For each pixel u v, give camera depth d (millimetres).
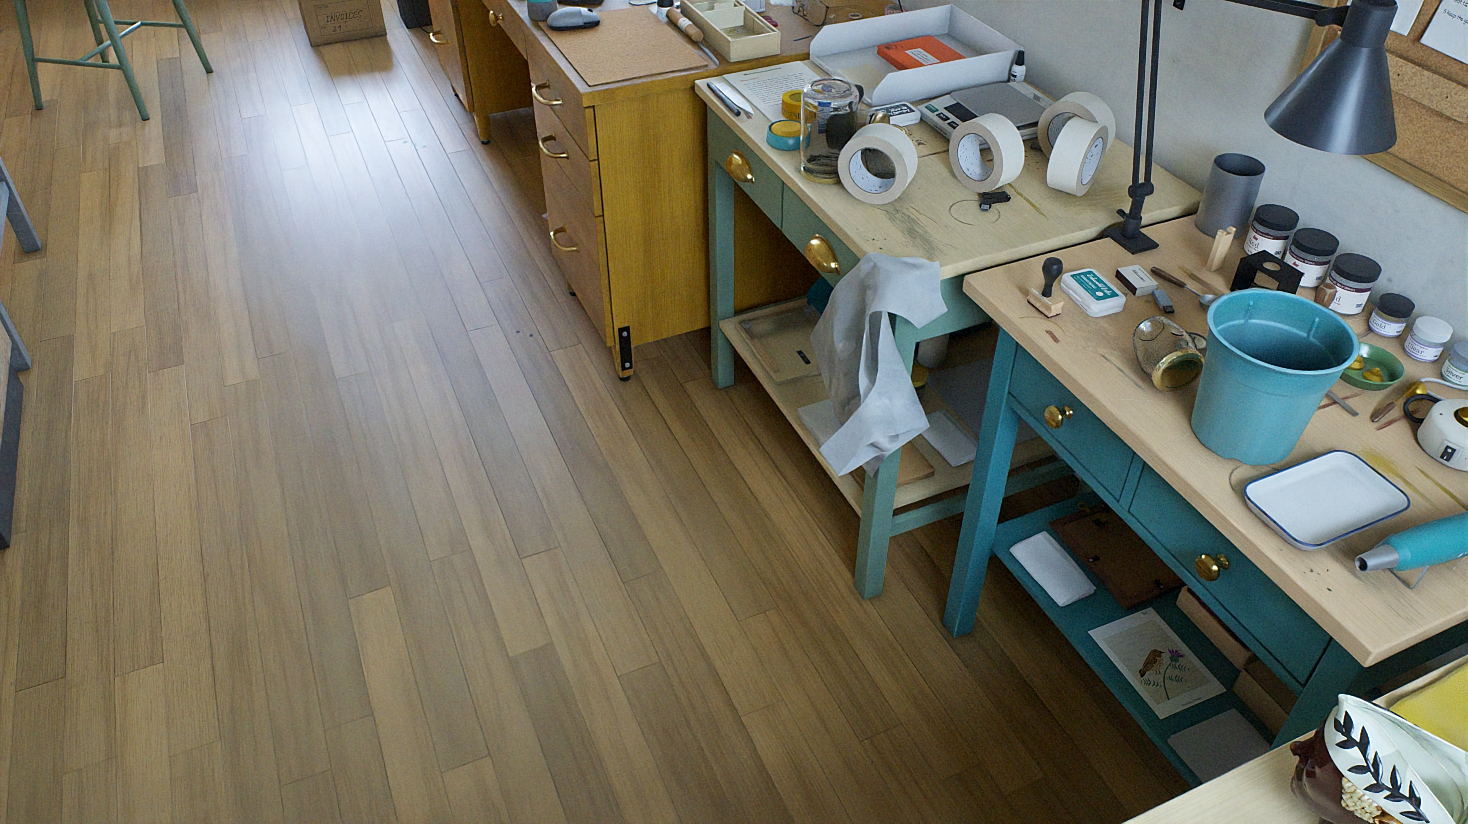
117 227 3152
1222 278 1580
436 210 3222
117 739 1858
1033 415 1597
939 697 1927
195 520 2255
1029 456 2112
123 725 1879
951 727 1880
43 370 2639
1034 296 1532
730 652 2002
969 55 2206
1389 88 1239
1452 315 1463
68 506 2285
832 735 1868
